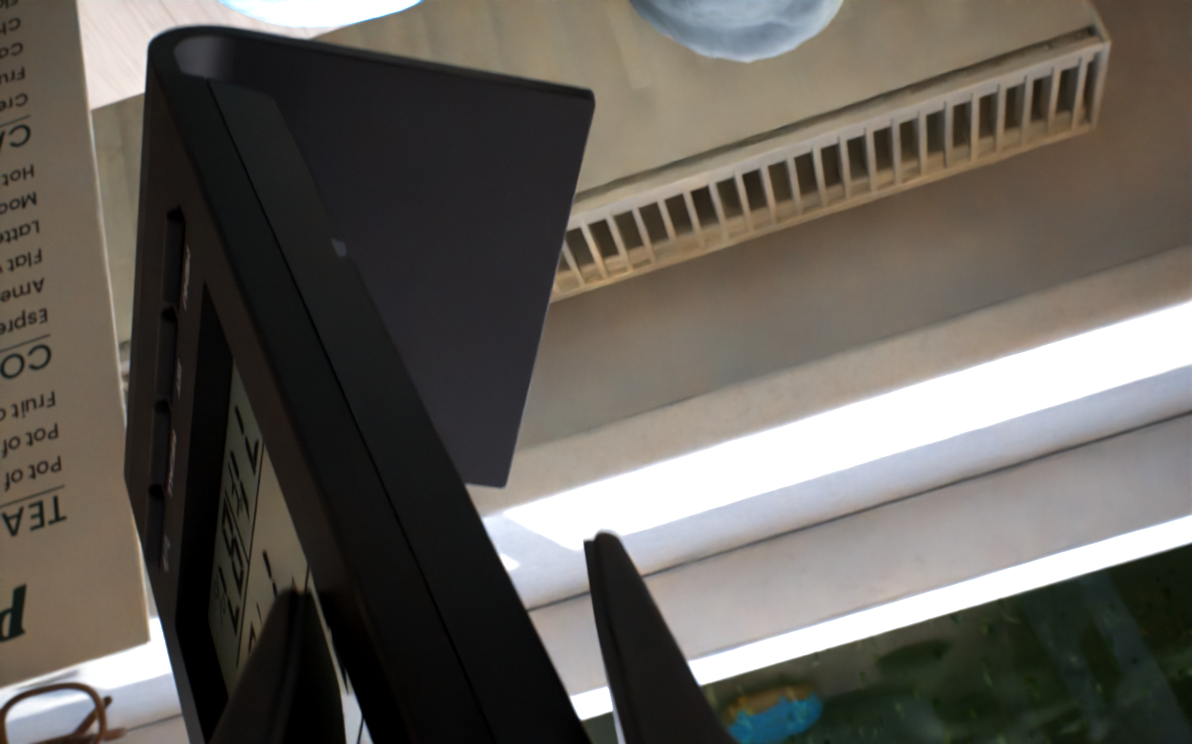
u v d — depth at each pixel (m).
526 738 0.113
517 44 0.751
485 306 0.228
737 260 0.812
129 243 0.761
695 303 0.807
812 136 0.694
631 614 0.119
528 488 0.733
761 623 0.846
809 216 0.756
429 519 0.131
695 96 0.717
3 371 0.307
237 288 0.154
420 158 0.213
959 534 0.841
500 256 0.223
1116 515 0.827
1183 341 0.744
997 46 0.693
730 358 0.791
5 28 0.344
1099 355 0.734
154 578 0.210
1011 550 0.832
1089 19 0.688
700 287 0.811
